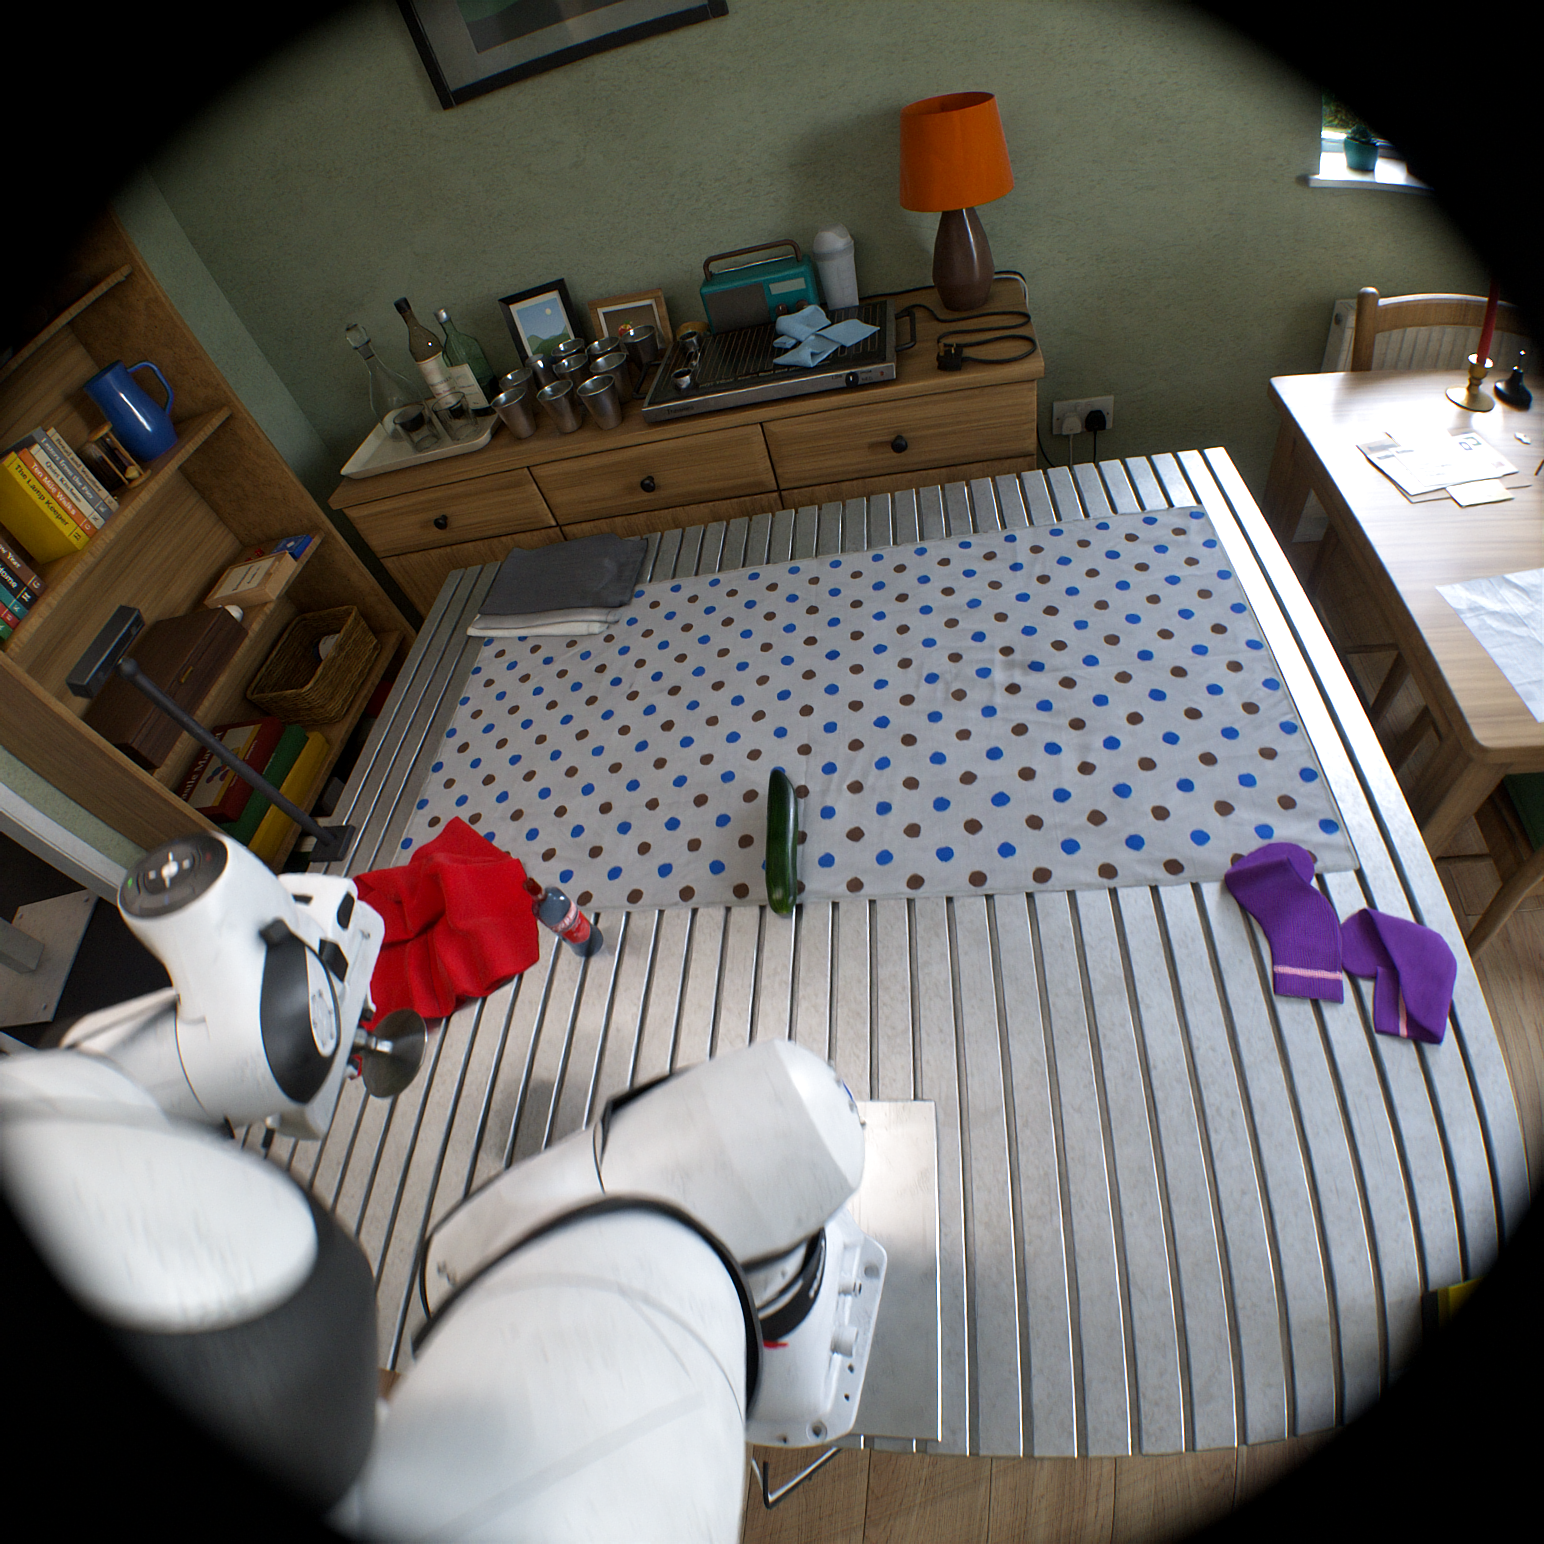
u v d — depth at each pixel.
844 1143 0.378
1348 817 0.777
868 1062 0.759
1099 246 1.499
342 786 1.794
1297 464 1.286
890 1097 0.733
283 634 1.931
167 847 0.435
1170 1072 0.681
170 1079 0.386
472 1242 0.345
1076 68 1.236
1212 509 1.108
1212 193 1.372
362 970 0.650
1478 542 0.928
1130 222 1.449
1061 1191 0.656
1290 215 1.371
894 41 1.246
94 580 1.433
